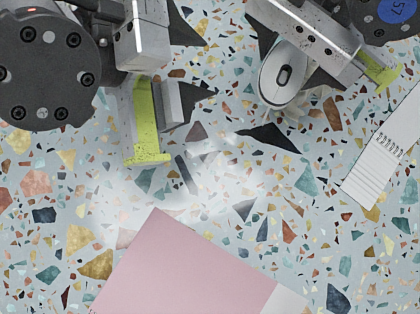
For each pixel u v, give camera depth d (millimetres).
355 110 481
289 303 417
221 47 496
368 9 183
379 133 465
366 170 455
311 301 424
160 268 423
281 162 462
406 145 454
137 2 173
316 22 219
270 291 420
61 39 146
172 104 261
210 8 511
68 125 466
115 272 419
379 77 285
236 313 413
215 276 423
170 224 436
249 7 238
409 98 428
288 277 431
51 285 420
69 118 170
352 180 453
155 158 252
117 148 461
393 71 271
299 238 442
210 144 465
